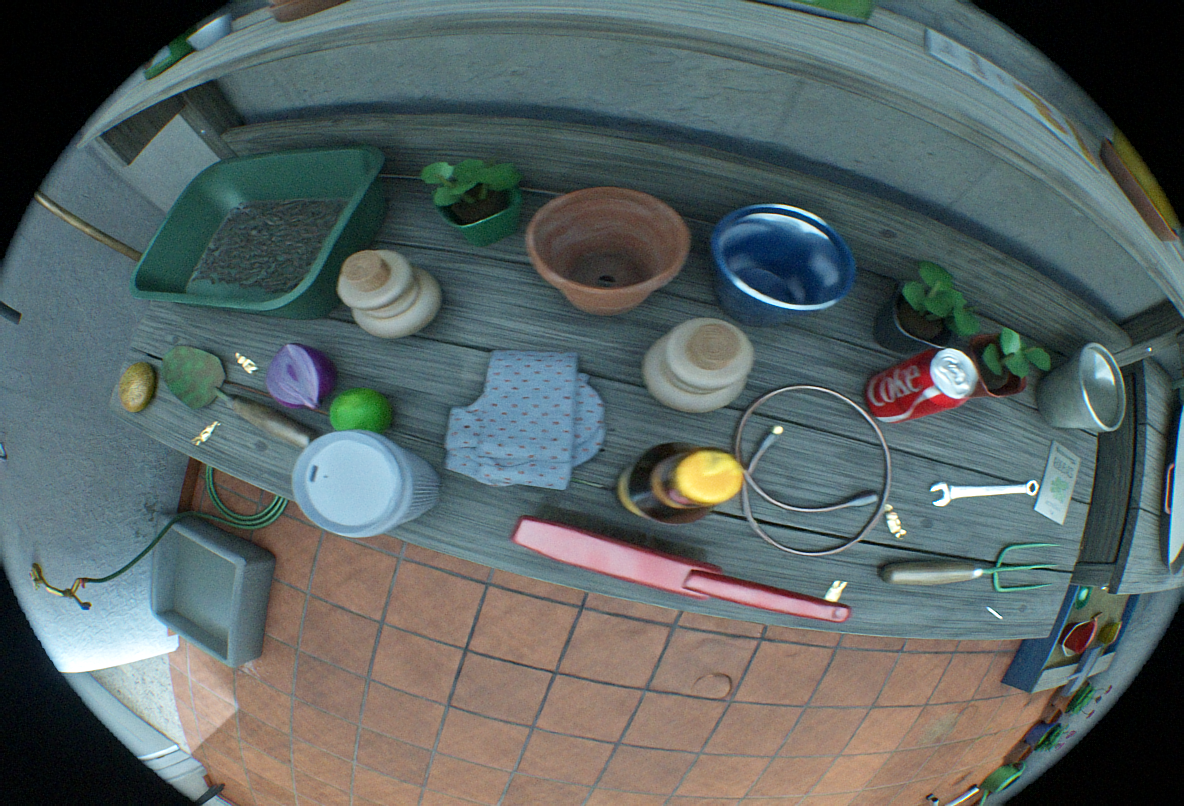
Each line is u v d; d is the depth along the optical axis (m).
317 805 1.016
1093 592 1.086
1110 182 0.135
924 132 0.307
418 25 0.151
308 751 1.095
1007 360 0.390
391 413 0.445
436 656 1.202
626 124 0.433
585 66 0.349
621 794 1.096
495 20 0.148
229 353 0.483
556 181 0.497
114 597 0.859
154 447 1.067
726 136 0.416
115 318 0.795
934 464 0.460
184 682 1.121
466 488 0.455
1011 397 0.477
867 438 0.466
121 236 0.698
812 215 0.400
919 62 0.140
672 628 1.226
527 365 0.457
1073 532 0.439
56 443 0.656
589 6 0.140
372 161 0.435
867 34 0.144
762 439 0.460
